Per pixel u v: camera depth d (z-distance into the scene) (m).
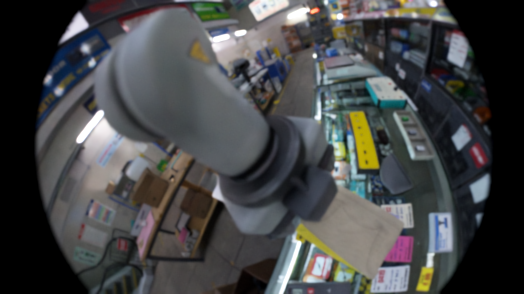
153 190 0.853
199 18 3.679
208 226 1.417
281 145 0.061
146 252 0.547
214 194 0.661
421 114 0.728
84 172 1.059
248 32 6.241
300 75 3.292
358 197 0.236
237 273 0.845
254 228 0.060
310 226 0.246
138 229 0.744
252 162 0.054
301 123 0.080
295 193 0.064
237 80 2.274
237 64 0.477
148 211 0.906
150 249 0.606
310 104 2.105
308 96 2.313
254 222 0.060
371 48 1.649
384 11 0.680
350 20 2.086
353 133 0.319
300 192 0.063
